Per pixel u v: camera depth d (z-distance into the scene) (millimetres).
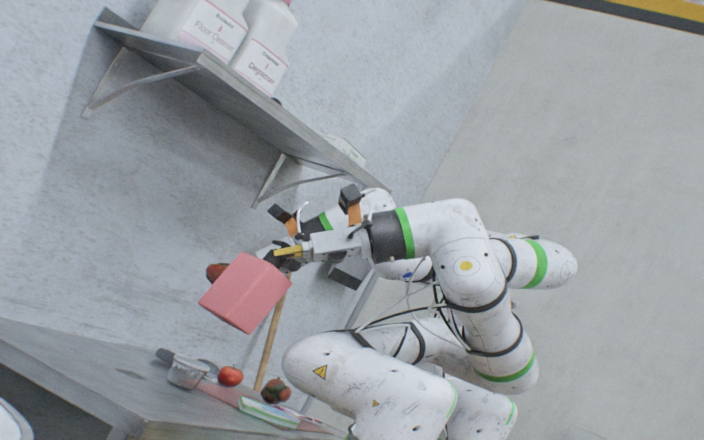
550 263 2041
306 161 2670
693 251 3128
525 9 3655
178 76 2150
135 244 2339
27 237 2030
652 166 3272
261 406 2189
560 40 3557
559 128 3451
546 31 3591
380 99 3037
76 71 1957
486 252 1570
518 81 3572
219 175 2508
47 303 2162
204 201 2500
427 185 3578
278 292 1618
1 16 1743
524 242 2034
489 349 1732
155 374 2166
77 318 2268
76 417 2409
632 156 3311
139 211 2303
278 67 2160
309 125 2763
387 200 1907
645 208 3237
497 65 3627
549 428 3133
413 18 3003
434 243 1605
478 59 3511
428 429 1525
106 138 2111
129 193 2247
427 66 3207
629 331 3131
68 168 2051
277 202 2788
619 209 3272
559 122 3458
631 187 3279
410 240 1607
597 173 3343
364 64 2875
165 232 2417
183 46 1819
